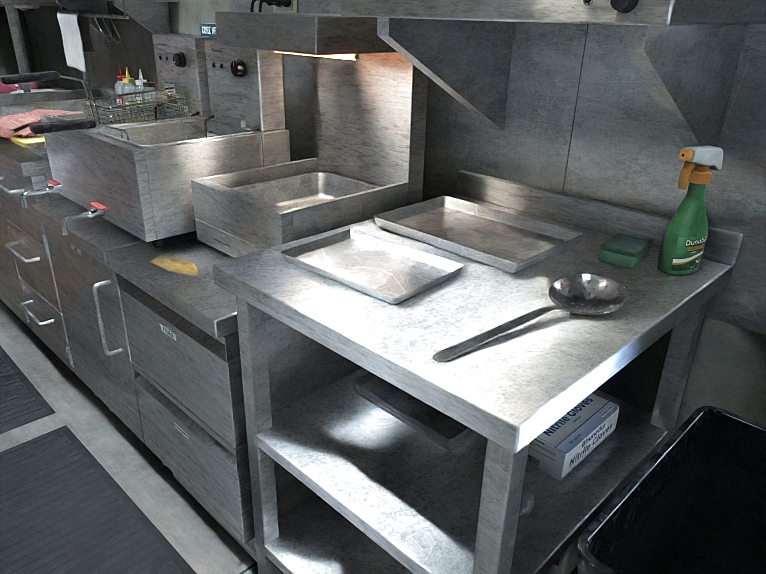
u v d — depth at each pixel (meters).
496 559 0.820
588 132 1.286
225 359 1.221
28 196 1.860
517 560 0.962
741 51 1.056
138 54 2.595
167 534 1.633
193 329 1.319
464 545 0.987
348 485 1.105
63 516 1.678
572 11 0.797
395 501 1.071
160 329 1.411
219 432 1.335
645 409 1.372
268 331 1.263
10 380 2.273
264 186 1.527
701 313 1.169
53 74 1.586
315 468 1.144
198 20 2.205
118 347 1.658
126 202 1.468
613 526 0.913
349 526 1.408
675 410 1.256
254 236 1.309
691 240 1.065
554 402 0.737
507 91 1.394
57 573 1.512
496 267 1.109
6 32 3.361
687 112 0.968
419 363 0.805
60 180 1.759
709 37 0.937
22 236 2.036
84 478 1.816
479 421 0.728
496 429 0.712
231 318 1.185
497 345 0.853
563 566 1.260
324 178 1.638
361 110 1.505
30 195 1.732
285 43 1.216
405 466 1.154
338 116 1.570
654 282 1.066
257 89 1.562
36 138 2.004
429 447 1.205
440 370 0.790
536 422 0.717
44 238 1.843
